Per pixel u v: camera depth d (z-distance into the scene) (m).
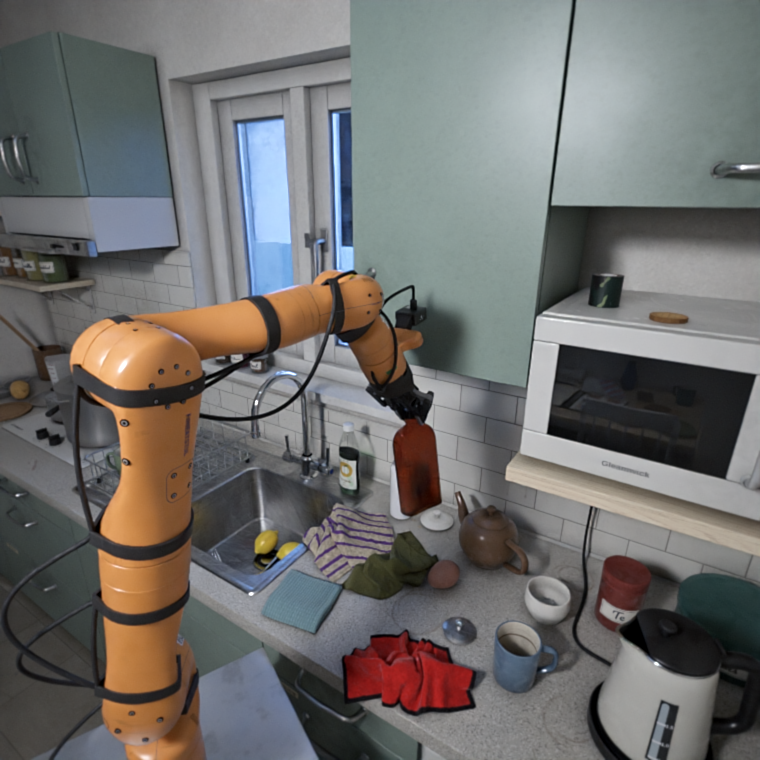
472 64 0.743
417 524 1.330
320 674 0.938
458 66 0.755
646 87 0.638
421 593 1.098
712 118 0.612
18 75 1.422
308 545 1.224
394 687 0.852
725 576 1.028
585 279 1.046
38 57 1.344
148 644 0.533
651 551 1.137
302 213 1.506
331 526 1.232
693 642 0.716
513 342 0.840
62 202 1.516
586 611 1.052
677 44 0.609
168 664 0.555
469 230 0.823
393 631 1.002
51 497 1.444
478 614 1.043
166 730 0.584
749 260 0.887
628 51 0.637
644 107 0.646
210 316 0.543
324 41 1.206
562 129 0.704
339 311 0.633
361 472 1.573
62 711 1.757
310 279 1.567
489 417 1.262
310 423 1.634
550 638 0.987
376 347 0.741
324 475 1.490
